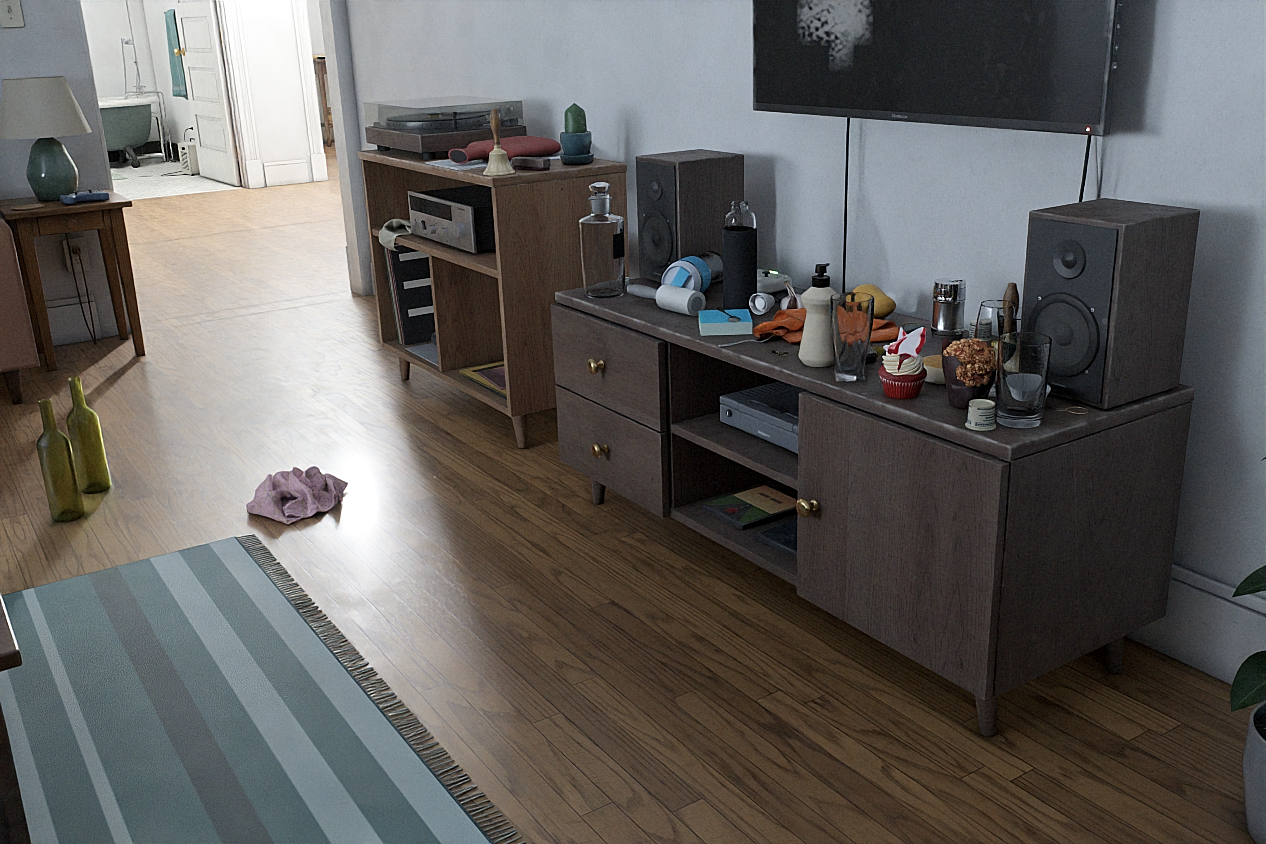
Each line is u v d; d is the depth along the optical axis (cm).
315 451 327.1
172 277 563.4
